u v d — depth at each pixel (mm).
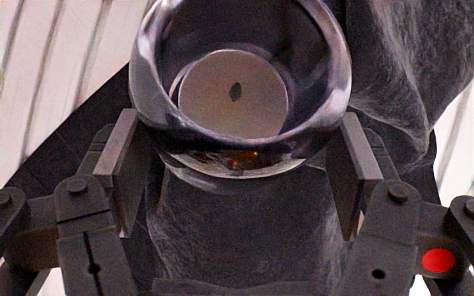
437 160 346
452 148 346
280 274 292
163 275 345
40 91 348
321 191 290
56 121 339
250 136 146
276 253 290
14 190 93
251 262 284
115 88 332
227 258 281
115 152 109
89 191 94
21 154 346
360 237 76
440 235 89
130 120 123
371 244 75
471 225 85
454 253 90
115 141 114
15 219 86
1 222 84
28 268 95
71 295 64
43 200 98
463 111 342
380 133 287
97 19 332
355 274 69
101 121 335
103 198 92
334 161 128
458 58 305
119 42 331
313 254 296
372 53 227
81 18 328
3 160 343
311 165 273
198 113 146
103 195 93
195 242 285
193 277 288
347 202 111
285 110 150
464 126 342
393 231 84
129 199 113
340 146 121
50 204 97
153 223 294
